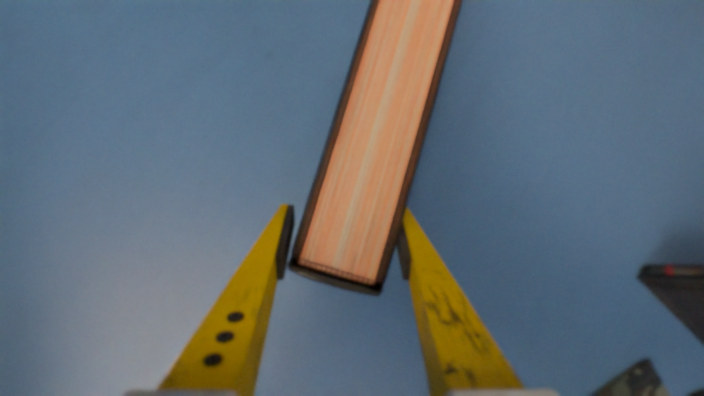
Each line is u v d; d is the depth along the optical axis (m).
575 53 0.362
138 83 0.324
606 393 0.318
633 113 0.359
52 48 0.322
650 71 0.366
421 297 0.109
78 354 0.296
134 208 0.312
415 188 0.333
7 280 0.298
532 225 0.338
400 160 0.145
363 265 0.139
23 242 0.302
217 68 0.332
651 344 0.334
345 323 0.315
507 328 0.325
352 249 0.139
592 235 0.342
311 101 0.335
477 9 0.359
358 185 0.142
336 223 0.140
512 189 0.340
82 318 0.299
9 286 0.297
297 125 0.331
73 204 0.309
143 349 0.300
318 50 0.341
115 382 0.296
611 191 0.348
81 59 0.323
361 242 0.140
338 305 0.316
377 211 0.141
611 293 0.337
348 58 0.342
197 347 0.090
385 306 0.319
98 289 0.303
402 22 0.151
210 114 0.326
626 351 0.332
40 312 0.297
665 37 0.372
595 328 0.332
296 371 0.307
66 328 0.297
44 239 0.304
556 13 0.365
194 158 0.321
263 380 0.305
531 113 0.351
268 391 0.304
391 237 0.136
